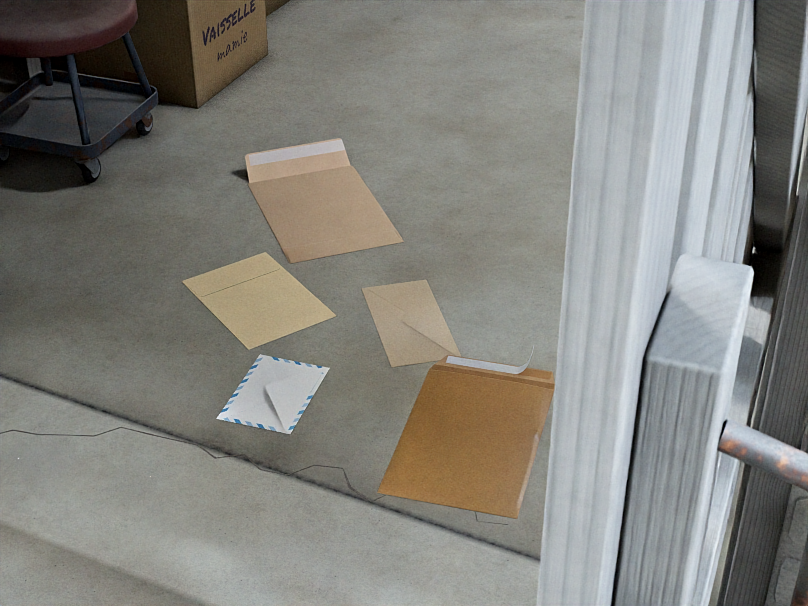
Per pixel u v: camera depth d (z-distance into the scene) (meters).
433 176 2.466
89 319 2.086
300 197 2.391
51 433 1.857
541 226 2.318
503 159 2.521
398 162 2.512
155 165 2.504
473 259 2.230
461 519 1.715
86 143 2.374
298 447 1.832
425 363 1.991
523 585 1.619
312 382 1.948
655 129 0.287
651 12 0.272
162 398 1.922
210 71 2.709
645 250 0.306
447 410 1.892
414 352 2.012
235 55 2.789
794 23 0.481
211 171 2.484
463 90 2.771
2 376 1.965
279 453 1.822
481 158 2.524
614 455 0.341
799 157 0.776
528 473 1.786
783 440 1.093
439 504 1.737
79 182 2.450
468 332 2.056
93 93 2.601
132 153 2.544
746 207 0.698
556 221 2.332
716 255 0.544
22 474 1.786
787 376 1.058
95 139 2.439
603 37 0.279
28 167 2.499
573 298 0.318
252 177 2.450
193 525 1.706
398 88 2.780
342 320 2.084
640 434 0.358
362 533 1.694
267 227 2.316
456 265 2.215
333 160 2.496
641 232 0.302
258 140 2.587
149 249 2.257
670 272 0.413
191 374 1.969
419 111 2.690
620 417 0.333
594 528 0.357
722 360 0.342
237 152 2.546
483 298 2.134
